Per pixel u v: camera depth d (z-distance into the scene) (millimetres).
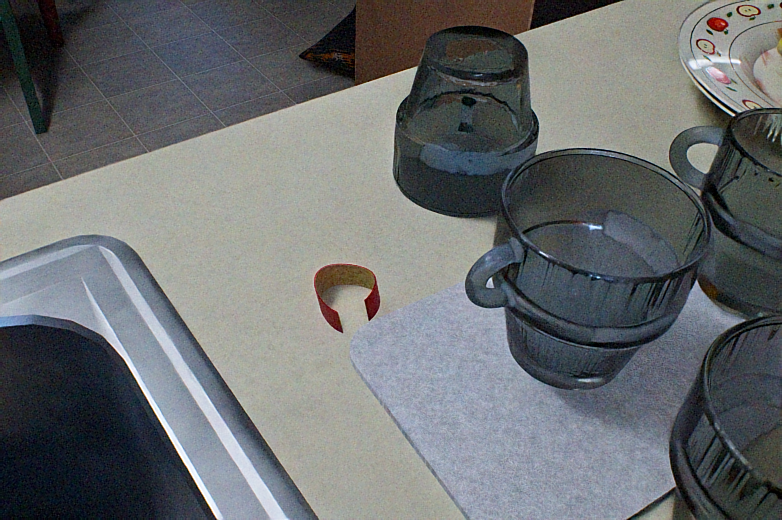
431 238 421
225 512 292
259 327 368
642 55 593
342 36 2317
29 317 364
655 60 588
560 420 330
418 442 319
